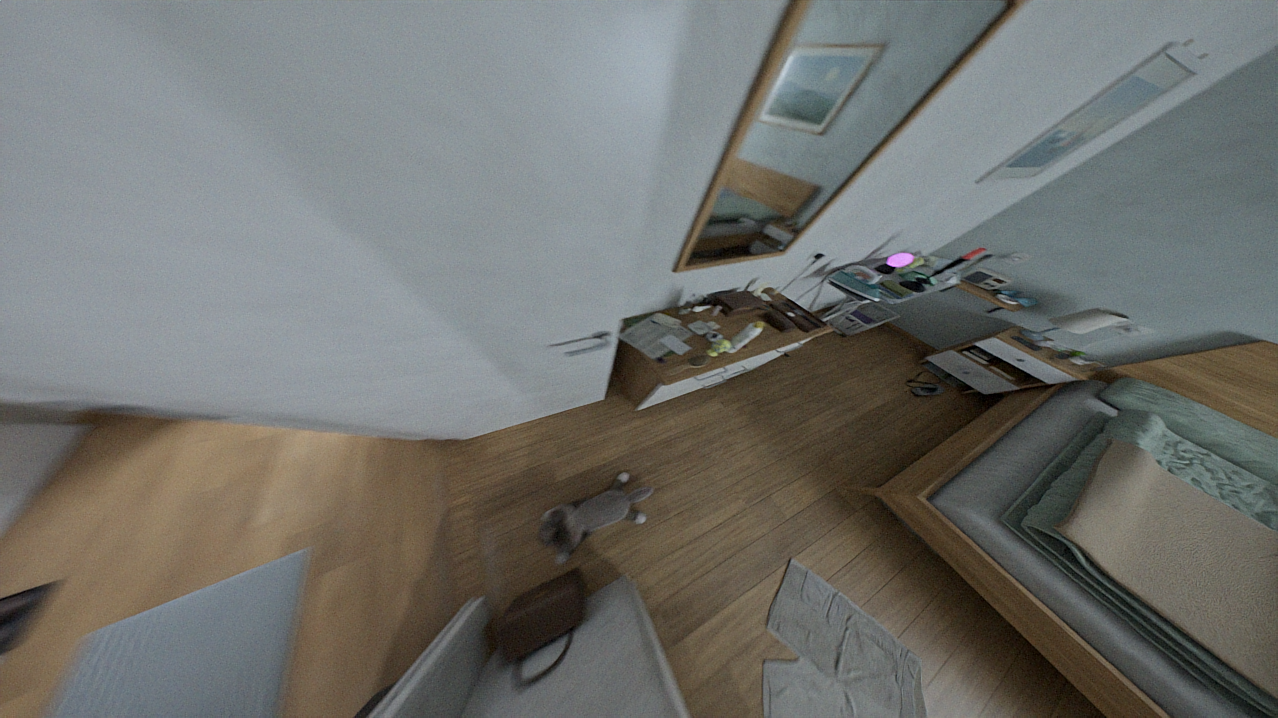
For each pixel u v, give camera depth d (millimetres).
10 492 1015
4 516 988
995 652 995
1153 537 832
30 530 982
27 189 181
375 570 993
